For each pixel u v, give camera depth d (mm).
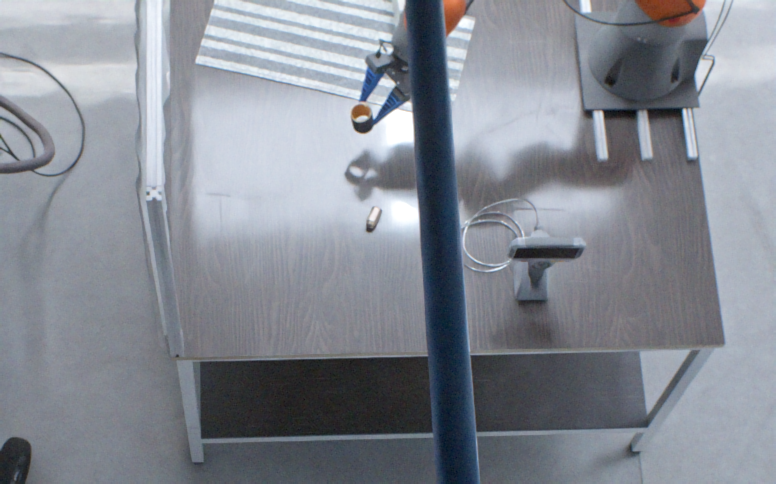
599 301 3691
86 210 4684
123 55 4877
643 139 3825
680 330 3668
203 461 4382
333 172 3803
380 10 3964
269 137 3834
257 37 3931
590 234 3753
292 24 3946
